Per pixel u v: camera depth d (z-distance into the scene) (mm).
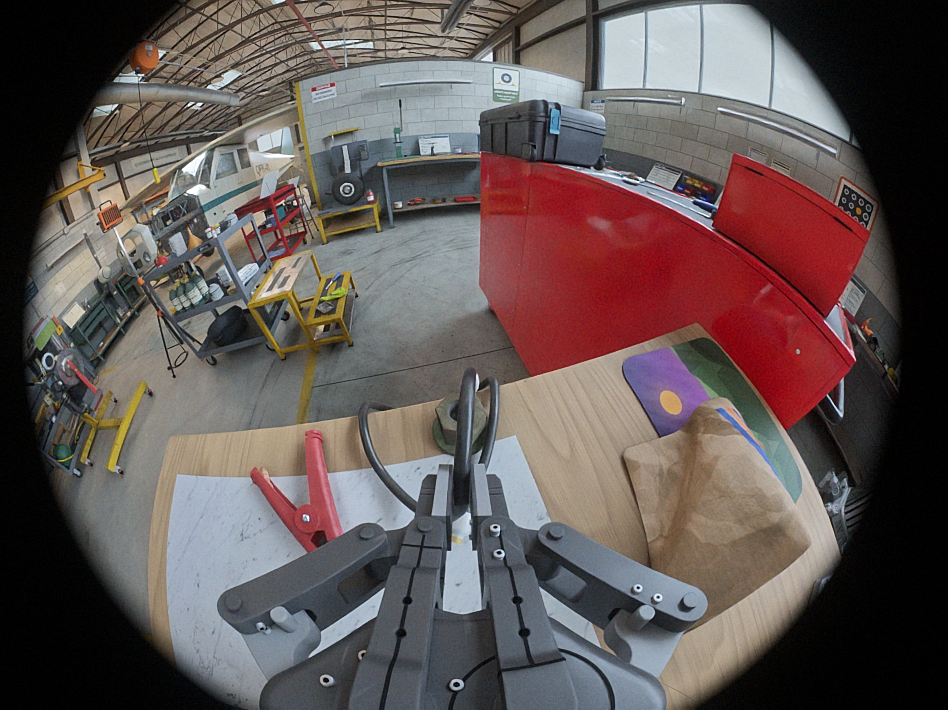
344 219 3195
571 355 768
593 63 2178
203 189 1949
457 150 3015
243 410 1124
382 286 2015
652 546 105
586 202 533
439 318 1692
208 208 2091
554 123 576
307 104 2056
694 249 294
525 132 630
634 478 147
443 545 65
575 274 664
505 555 54
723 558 51
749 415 161
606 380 222
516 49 3461
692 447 139
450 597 101
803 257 132
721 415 128
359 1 2233
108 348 1501
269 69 4432
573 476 159
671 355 238
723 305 261
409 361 1421
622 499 139
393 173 3179
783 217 149
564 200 615
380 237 2864
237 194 2758
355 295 1904
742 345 234
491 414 185
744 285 216
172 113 2502
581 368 234
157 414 969
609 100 2300
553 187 643
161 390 1133
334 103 2188
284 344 1536
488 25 3556
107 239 1296
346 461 170
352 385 1296
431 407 209
